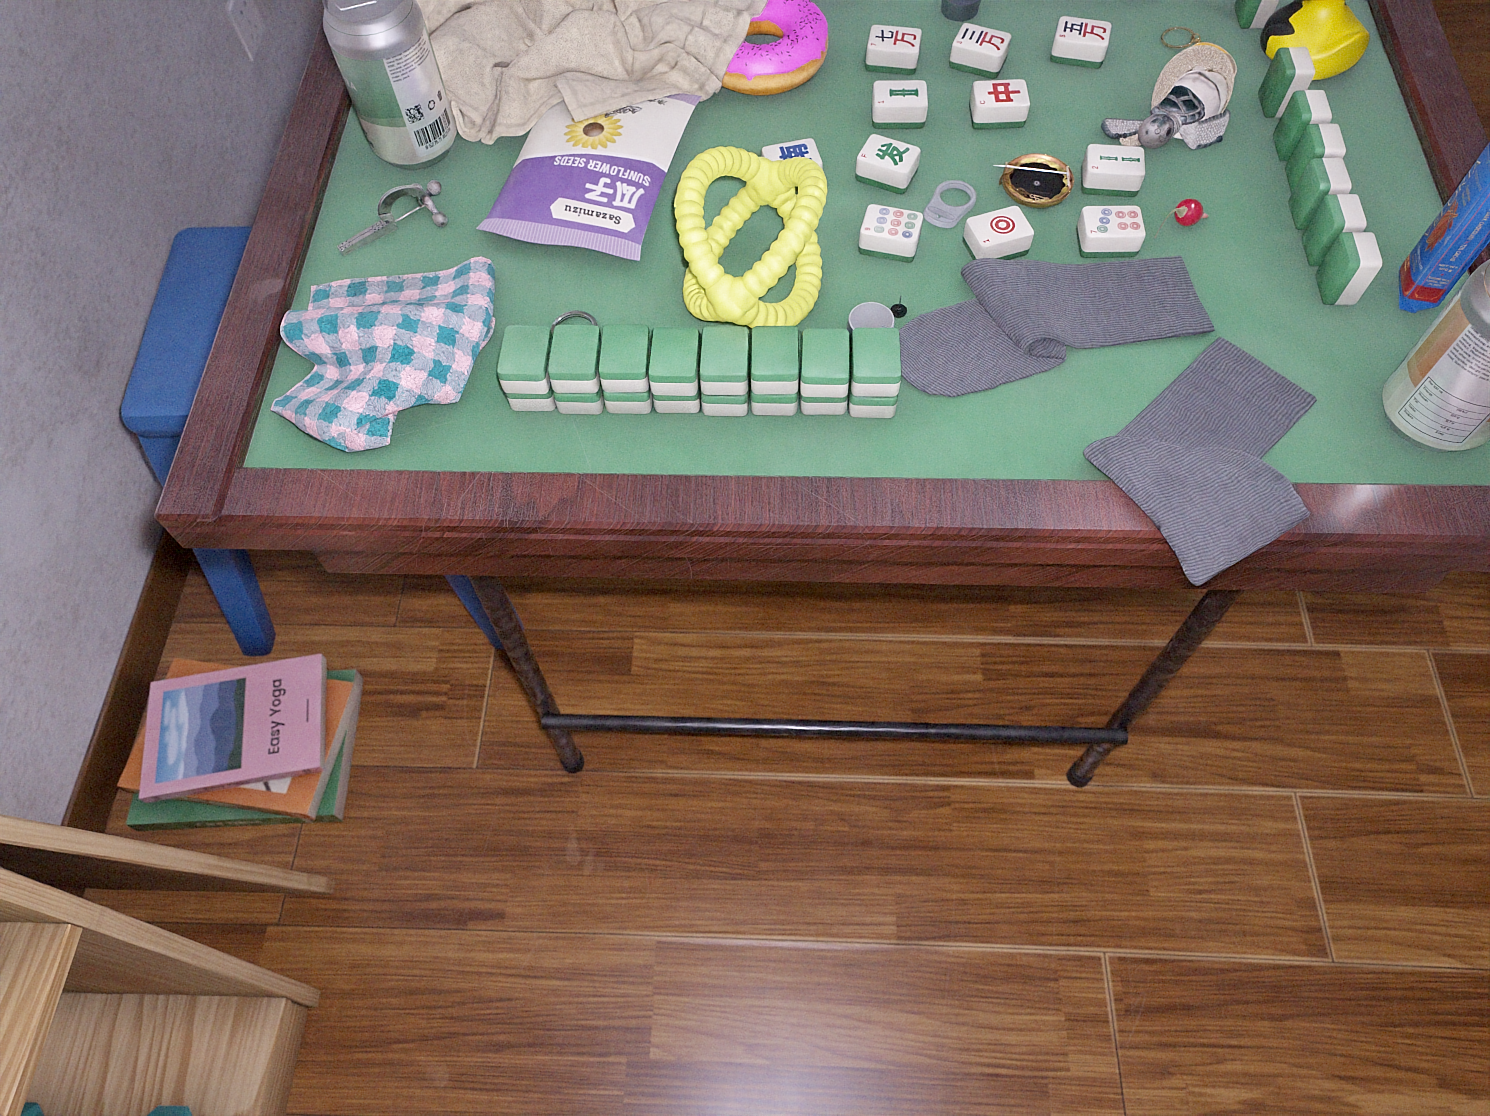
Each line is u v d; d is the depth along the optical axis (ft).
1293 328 2.392
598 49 2.753
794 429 2.303
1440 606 4.788
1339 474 2.208
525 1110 3.936
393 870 4.364
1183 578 2.460
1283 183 2.603
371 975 4.175
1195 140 2.653
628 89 2.719
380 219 2.637
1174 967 4.105
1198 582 2.065
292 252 2.538
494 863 4.364
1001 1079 3.939
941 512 2.147
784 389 2.243
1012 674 4.690
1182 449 2.139
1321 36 2.701
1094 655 4.722
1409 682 4.623
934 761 4.513
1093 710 4.601
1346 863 4.272
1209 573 2.055
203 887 4.055
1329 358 2.349
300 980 4.175
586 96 2.675
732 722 3.899
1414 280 2.352
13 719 3.969
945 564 2.444
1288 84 2.621
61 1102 3.733
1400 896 4.208
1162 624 4.783
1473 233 2.213
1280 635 4.743
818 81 2.832
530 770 4.546
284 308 2.475
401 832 4.437
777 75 2.732
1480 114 6.249
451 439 2.316
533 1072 3.995
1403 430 2.204
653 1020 4.066
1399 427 2.208
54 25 4.144
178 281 3.892
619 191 2.550
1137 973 4.098
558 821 4.438
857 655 4.754
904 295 2.473
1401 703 4.579
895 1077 3.951
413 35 2.436
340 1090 3.988
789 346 2.236
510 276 2.537
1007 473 2.233
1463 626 4.739
